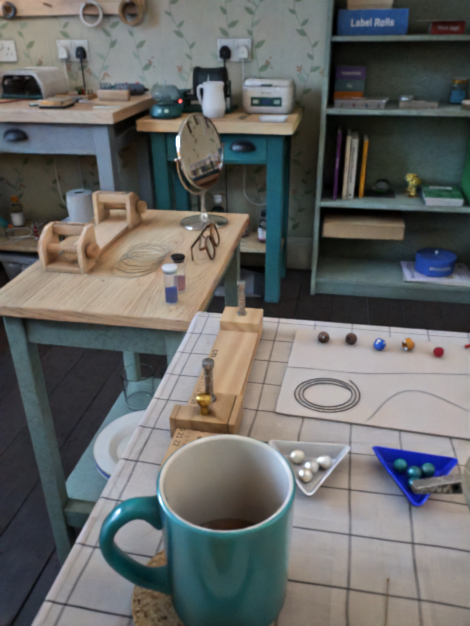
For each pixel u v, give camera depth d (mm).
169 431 515
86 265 970
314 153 2497
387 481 456
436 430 507
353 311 2345
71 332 898
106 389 1870
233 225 1186
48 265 977
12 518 1391
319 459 465
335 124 2399
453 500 437
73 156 2719
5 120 2070
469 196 2226
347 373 591
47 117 2034
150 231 1158
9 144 2158
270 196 2208
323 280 2452
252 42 2335
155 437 508
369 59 2259
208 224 1100
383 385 571
